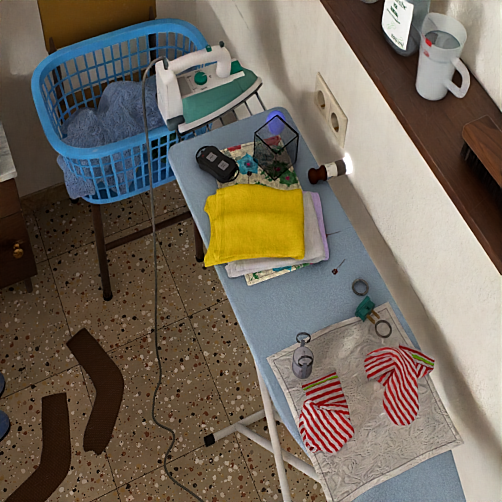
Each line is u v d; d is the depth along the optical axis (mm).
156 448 2480
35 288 2785
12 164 2339
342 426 1530
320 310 1696
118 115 2357
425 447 1534
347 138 1873
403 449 1531
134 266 2849
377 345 1653
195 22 2776
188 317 2741
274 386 1595
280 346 1645
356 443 1534
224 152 1926
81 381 2597
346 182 1942
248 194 1806
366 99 1734
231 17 2423
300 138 1965
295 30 1997
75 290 2786
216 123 2868
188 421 2532
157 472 2438
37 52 2564
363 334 1666
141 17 2570
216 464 2458
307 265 1758
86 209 2982
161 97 1933
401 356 1605
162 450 2477
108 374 2602
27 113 2695
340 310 1697
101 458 2457
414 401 1583
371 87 1698
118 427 2514
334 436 1523
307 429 1522
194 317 2742
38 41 2541
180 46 2812
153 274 2833
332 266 1759
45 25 2430
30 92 2648
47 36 2457
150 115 2386
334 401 1578
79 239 2906
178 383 2603
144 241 2910
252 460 2469
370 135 1759
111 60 2497
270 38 2168
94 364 2621
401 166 1663
